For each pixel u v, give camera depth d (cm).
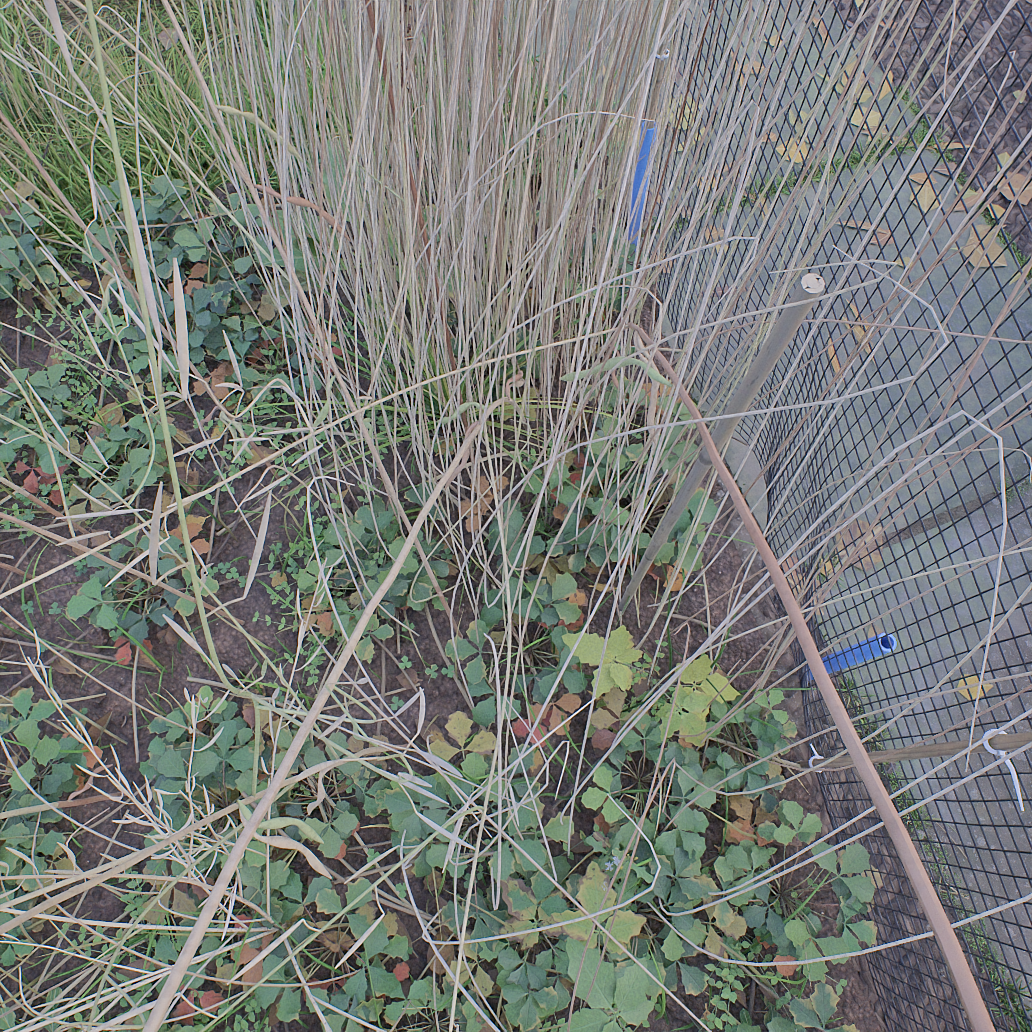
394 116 62.8
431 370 99.8
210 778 88.9
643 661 99.9
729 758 89.9
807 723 93.8
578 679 89.9
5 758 95.6
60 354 110.8
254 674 98.7
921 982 92.7
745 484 113.3
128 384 109.6
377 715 96.7
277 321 109.1
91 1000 83.5
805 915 84.3
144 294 13.3
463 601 101.2
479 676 91.0
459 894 91.1
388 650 97.0
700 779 88.9
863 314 122.6
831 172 131.7
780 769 91.9
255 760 41.2
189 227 112.3
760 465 110.1
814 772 100.5
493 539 96.0
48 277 110.8
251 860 83.5
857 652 86.9
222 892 20.2
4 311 116.4
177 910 83.7
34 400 106.7
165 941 80.6
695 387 118.5
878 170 131.9
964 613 107.0
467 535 104.8
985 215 129.1
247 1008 83.3
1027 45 141.5
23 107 125.4
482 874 89.3
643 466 108.0
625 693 90.7
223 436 109.4
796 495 112.7
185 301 105.4
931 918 12.2
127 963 88.2
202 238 108.6
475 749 88.8
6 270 114.6
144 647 97.6
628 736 89.4
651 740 89.8
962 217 128.7
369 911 88.1
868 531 35.3
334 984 85.2
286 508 97.9
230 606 100.5
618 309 112.3
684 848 84.0
